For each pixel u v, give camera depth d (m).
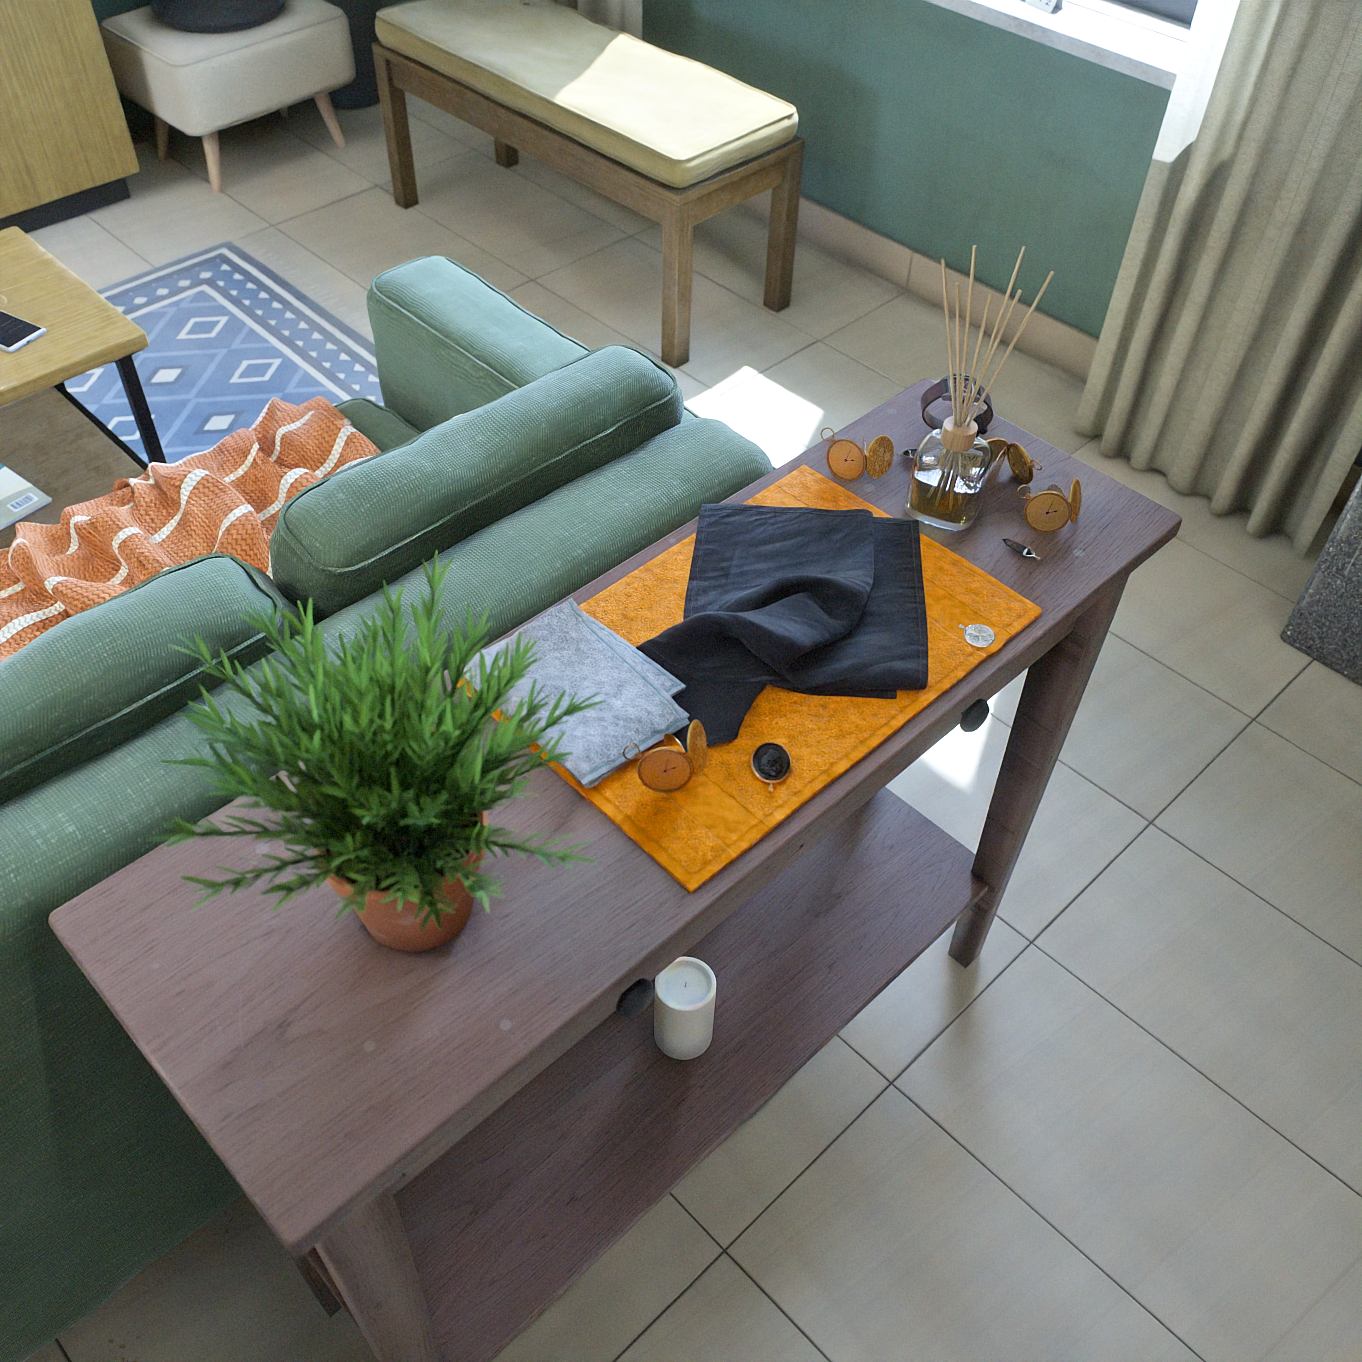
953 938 1.815
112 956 0.914
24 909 0.989
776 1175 1.628
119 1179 1.234
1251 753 2.112
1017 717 1.476
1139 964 1.843
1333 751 2.119
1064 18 2.376
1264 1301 1.537
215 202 3.283
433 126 3.599
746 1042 1.532
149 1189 1.279
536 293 3.020
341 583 1.201
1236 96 2.109
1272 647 2.277
